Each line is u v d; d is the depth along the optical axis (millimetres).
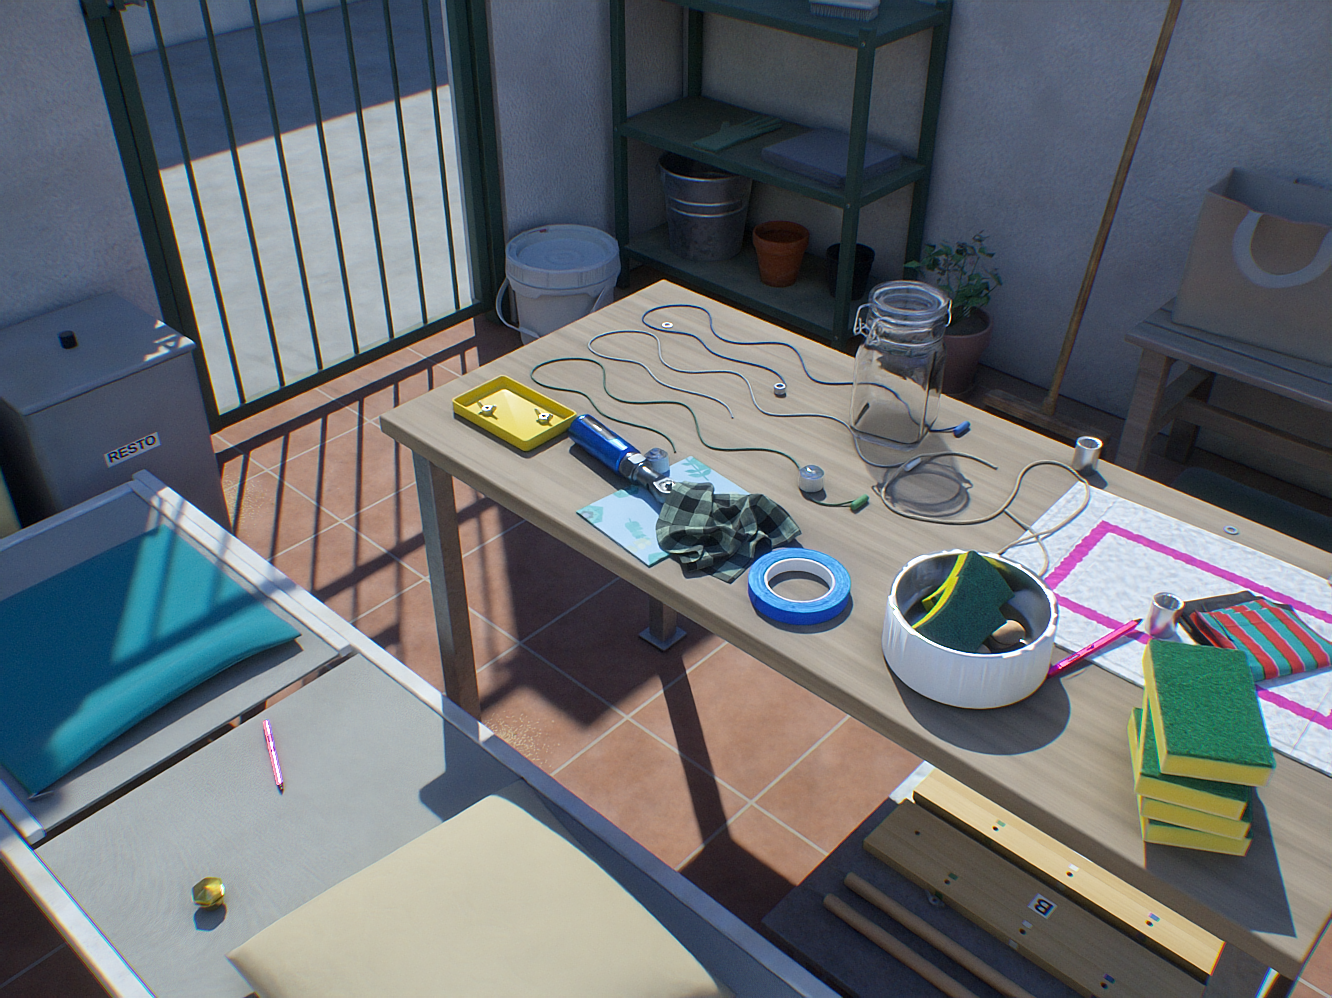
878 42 2856
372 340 3541
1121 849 1179
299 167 4589
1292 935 1104
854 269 3342
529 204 3467
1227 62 2654
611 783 2230
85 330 2495
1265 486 2954
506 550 2767
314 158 4661
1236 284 2531
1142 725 1206
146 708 1883
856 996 1677
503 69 3210
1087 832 1195
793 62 3414
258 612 2096
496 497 1672
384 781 1818
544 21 3245
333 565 2727
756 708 2377
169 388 2463
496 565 2725
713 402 1823
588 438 1686
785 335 1984
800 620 1429
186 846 1726
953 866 1815
